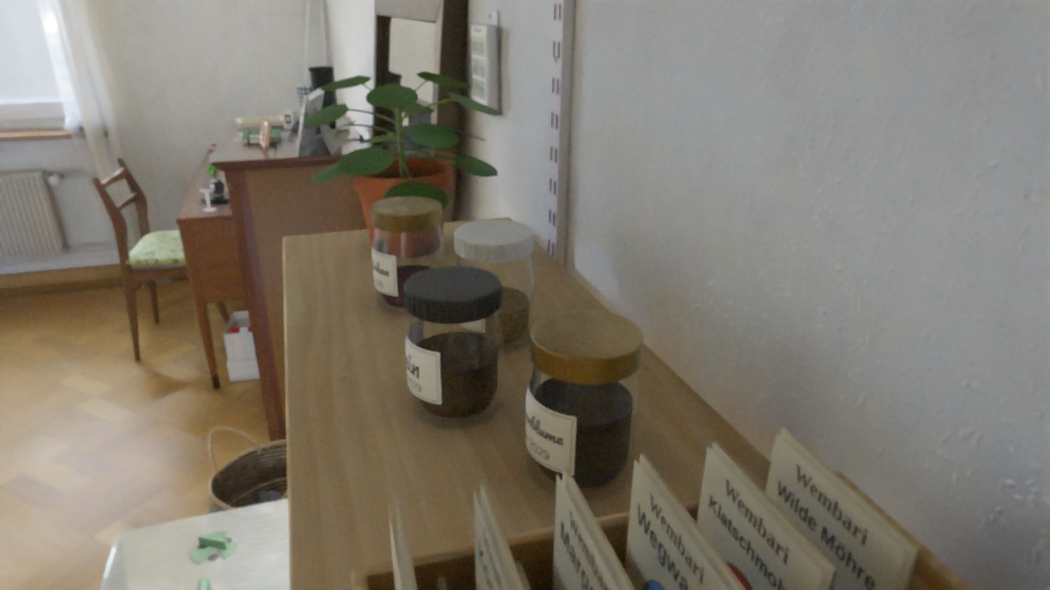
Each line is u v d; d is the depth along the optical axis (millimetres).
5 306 3581
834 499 219
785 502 244
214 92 3772
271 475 2065
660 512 215
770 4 361
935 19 271
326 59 3813
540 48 693
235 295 2698
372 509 346
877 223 311
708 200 438
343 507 347
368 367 480
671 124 470
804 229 357
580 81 608
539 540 246
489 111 652
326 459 383
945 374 286
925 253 288
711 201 435
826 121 333
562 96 627
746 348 418
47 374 2938
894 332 309
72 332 3310
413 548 321
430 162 719
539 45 695
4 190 3526
